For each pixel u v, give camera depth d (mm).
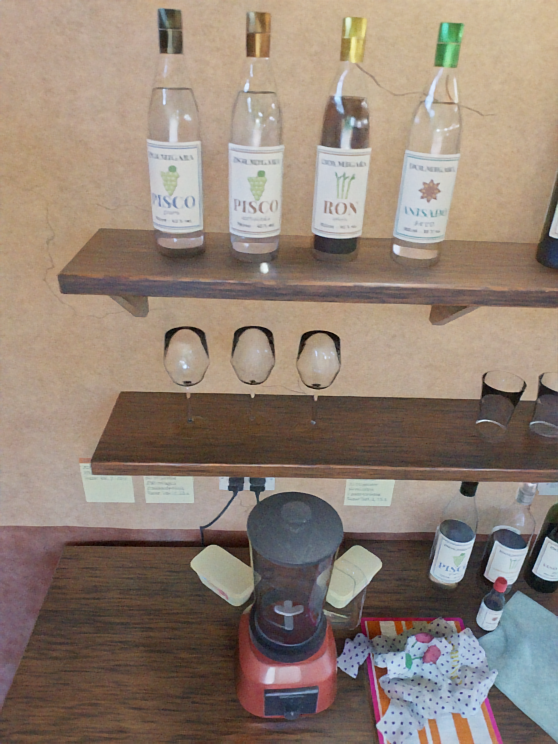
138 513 1265
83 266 769
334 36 796
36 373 1071
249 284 755
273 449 953
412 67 819
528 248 929
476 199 921
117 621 1107
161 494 1232
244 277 761
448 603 1177
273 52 805
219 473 925
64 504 1246
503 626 1127
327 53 807
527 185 911
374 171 895
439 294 769
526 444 998
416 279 780
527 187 913
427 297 771
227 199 912
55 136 856
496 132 868
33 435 1146
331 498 1256
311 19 785
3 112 836
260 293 762
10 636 1486
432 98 840
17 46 792
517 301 777
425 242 795
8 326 1019
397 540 1322
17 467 1189
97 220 924
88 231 933
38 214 917
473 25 792
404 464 934
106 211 917
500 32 798
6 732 920
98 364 1064
